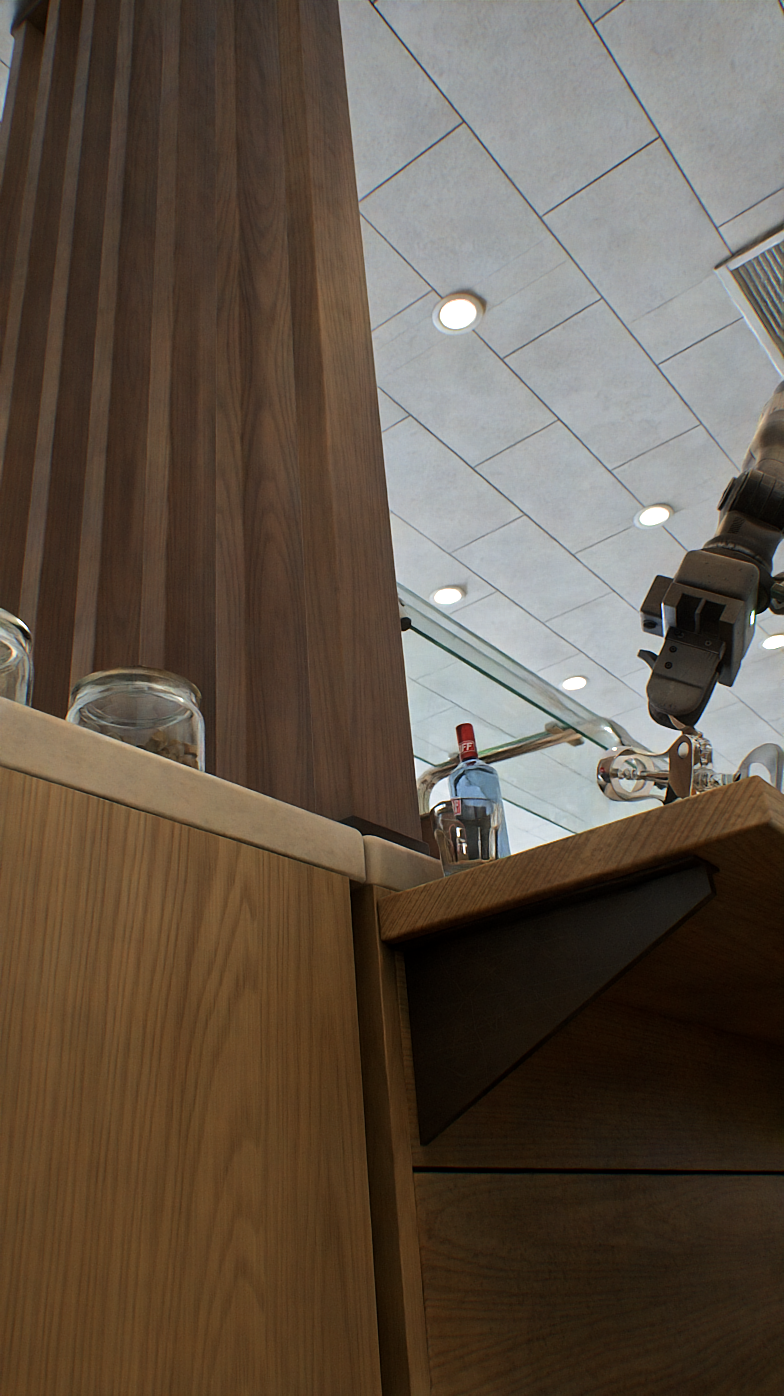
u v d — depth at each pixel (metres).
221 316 1.116
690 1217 0.911
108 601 1.088
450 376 2.798
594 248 2.481
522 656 4.136
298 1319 0.534
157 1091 0.515
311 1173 0.577
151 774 0.588
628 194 2.362
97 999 0.506
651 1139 0.904
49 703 1.112
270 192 1.254
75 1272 0.449
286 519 1.026
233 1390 0.490
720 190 2.374
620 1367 0.746
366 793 0.784
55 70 1.729
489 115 2.170
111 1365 0.447
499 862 0.661
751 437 3.120
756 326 2.725
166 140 1.353
